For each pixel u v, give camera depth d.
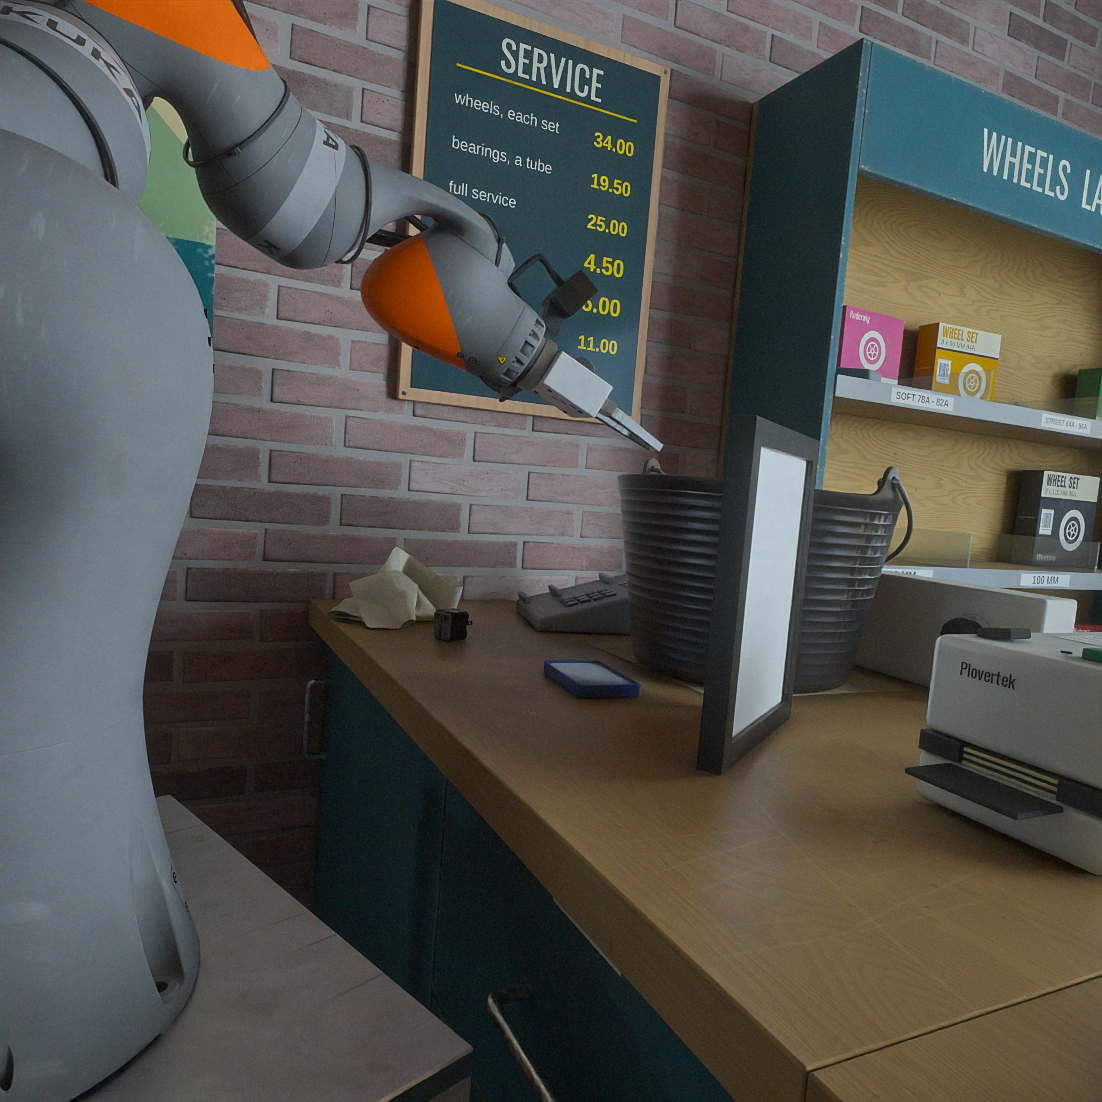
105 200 0.371
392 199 0.803
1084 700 0.480
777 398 1.450
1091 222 1.594
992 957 0.384
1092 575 1.722
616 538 1.523
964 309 1.829
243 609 1.246
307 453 1.260
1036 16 1.852
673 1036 0.423
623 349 1.458
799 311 1.407
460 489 1.375
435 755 0.692
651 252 1.462
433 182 1.275
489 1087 0.641
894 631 1.017
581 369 0.929
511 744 0.641
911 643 0.994
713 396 1.582
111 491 0.375
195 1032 0.415
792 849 0.487
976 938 0.400
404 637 1.032
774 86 1.561
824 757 0.671
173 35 0.634
